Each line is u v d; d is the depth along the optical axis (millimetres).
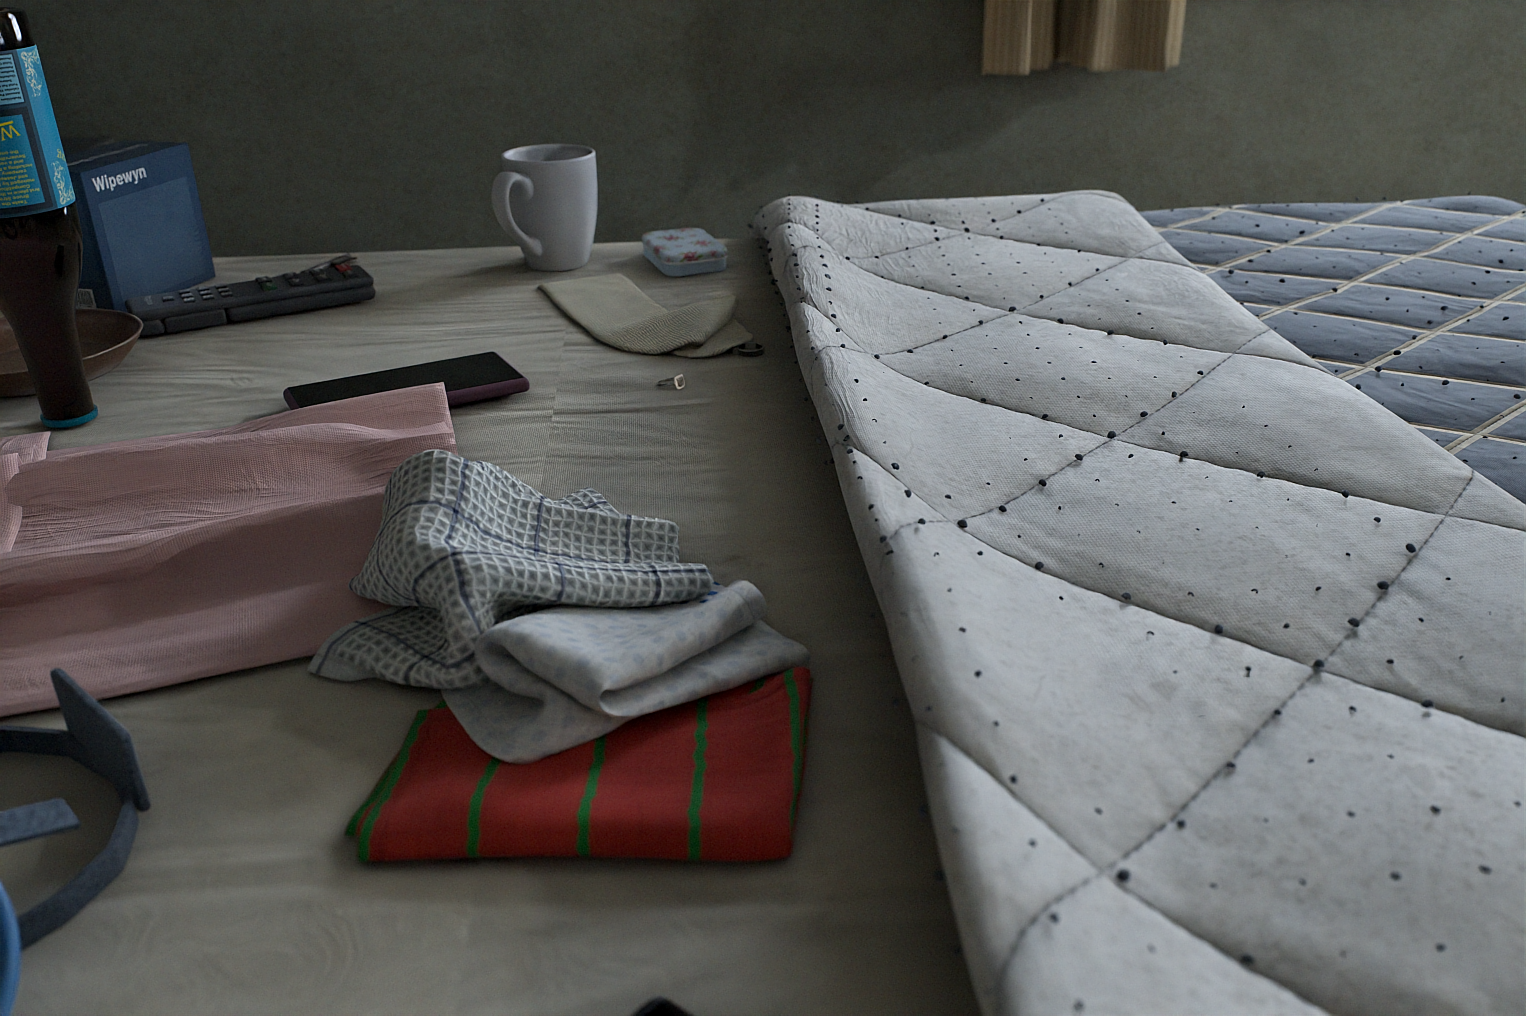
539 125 2063
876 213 1221
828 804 486
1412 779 448
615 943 424
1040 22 1937
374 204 2094
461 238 2132
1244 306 988
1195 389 793
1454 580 573
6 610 610
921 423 724
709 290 1099
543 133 2069
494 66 2016
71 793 498
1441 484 657
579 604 573
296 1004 403
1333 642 534
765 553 668
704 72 2050
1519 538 603
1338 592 570
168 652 581
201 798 495
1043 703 471
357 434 769
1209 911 391
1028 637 518
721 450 790
